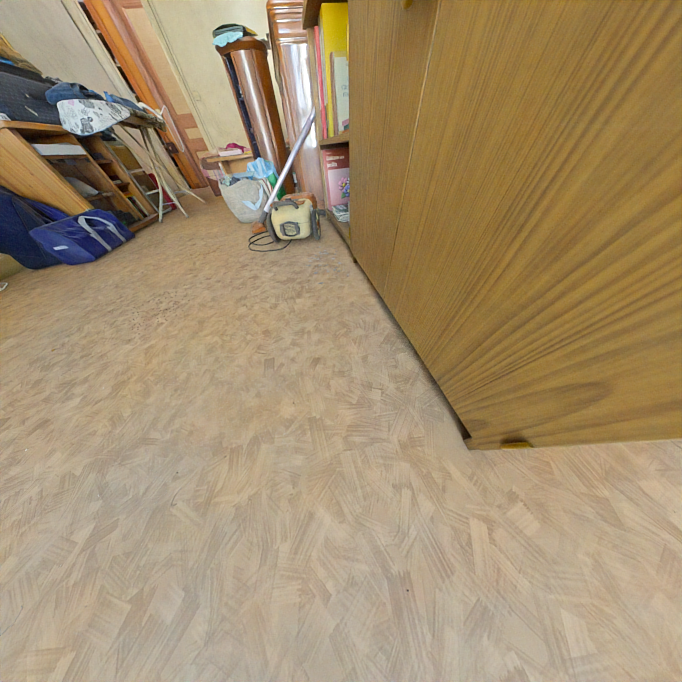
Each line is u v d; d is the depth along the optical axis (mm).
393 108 273
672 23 75
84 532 268
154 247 1226
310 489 287
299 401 391
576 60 101
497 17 130
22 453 355
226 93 2433
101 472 323
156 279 869
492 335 197
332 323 549
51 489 309
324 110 822
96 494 300
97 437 367
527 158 134
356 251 666
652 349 98
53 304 788
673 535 221
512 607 198
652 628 181
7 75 1008
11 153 1016
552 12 105
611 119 95
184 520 271
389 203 353
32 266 1104
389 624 197
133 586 229
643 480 258
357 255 665
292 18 783
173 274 890
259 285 740
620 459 277
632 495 249
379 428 341
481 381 226
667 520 230
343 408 373
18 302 834
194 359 495
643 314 99
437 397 372
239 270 853
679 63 75
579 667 171
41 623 212
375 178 386
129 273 952
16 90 1032
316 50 692
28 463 341
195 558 243
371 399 381
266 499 282
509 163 146
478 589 208
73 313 719
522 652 179
